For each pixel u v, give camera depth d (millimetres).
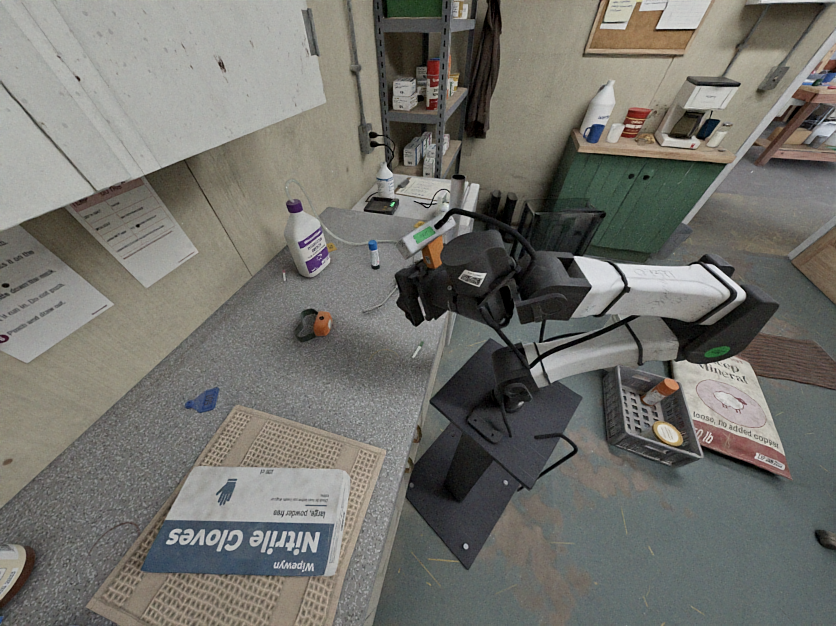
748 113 1826
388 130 1533
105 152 261
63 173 241
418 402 560
